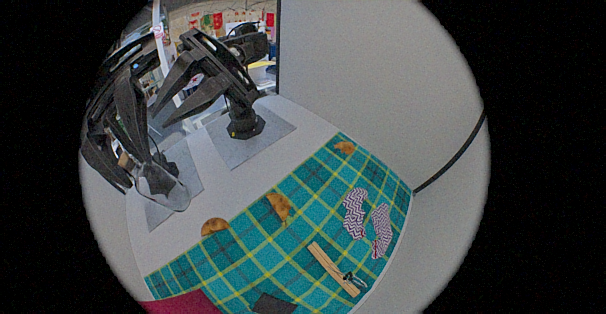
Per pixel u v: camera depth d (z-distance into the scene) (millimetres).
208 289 194
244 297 202
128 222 221
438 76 116
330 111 641
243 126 551
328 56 442
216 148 543
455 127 129
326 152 549
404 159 417
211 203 388
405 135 369
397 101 331
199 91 96
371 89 397
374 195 421
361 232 334
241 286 227
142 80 2085
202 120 1960
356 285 216
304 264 285
